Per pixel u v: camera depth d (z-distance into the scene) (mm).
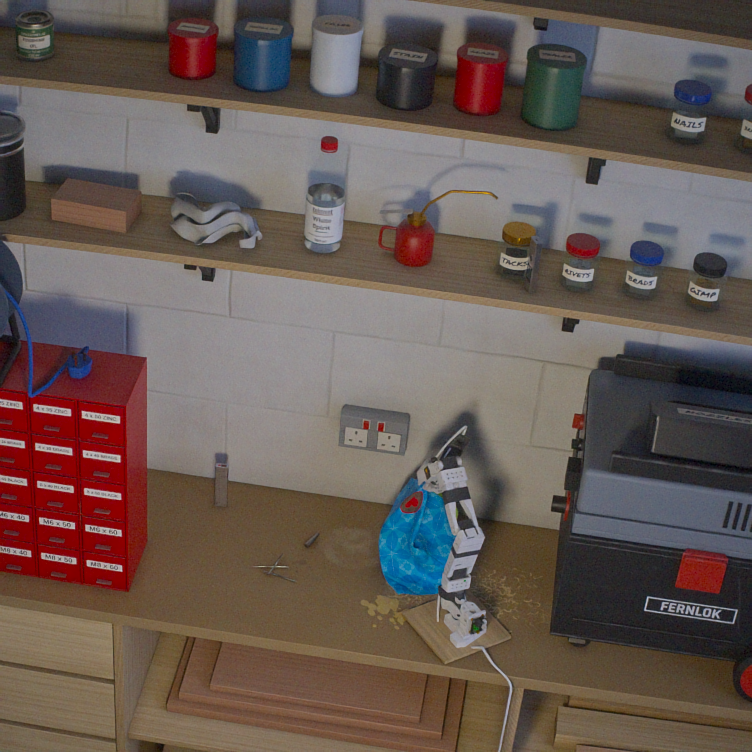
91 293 3770
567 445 3804
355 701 3965
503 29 3228
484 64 3115
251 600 3721
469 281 3393
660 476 3291
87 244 3430
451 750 3923
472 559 3584
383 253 3456
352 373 3785
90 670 3807
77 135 3530
